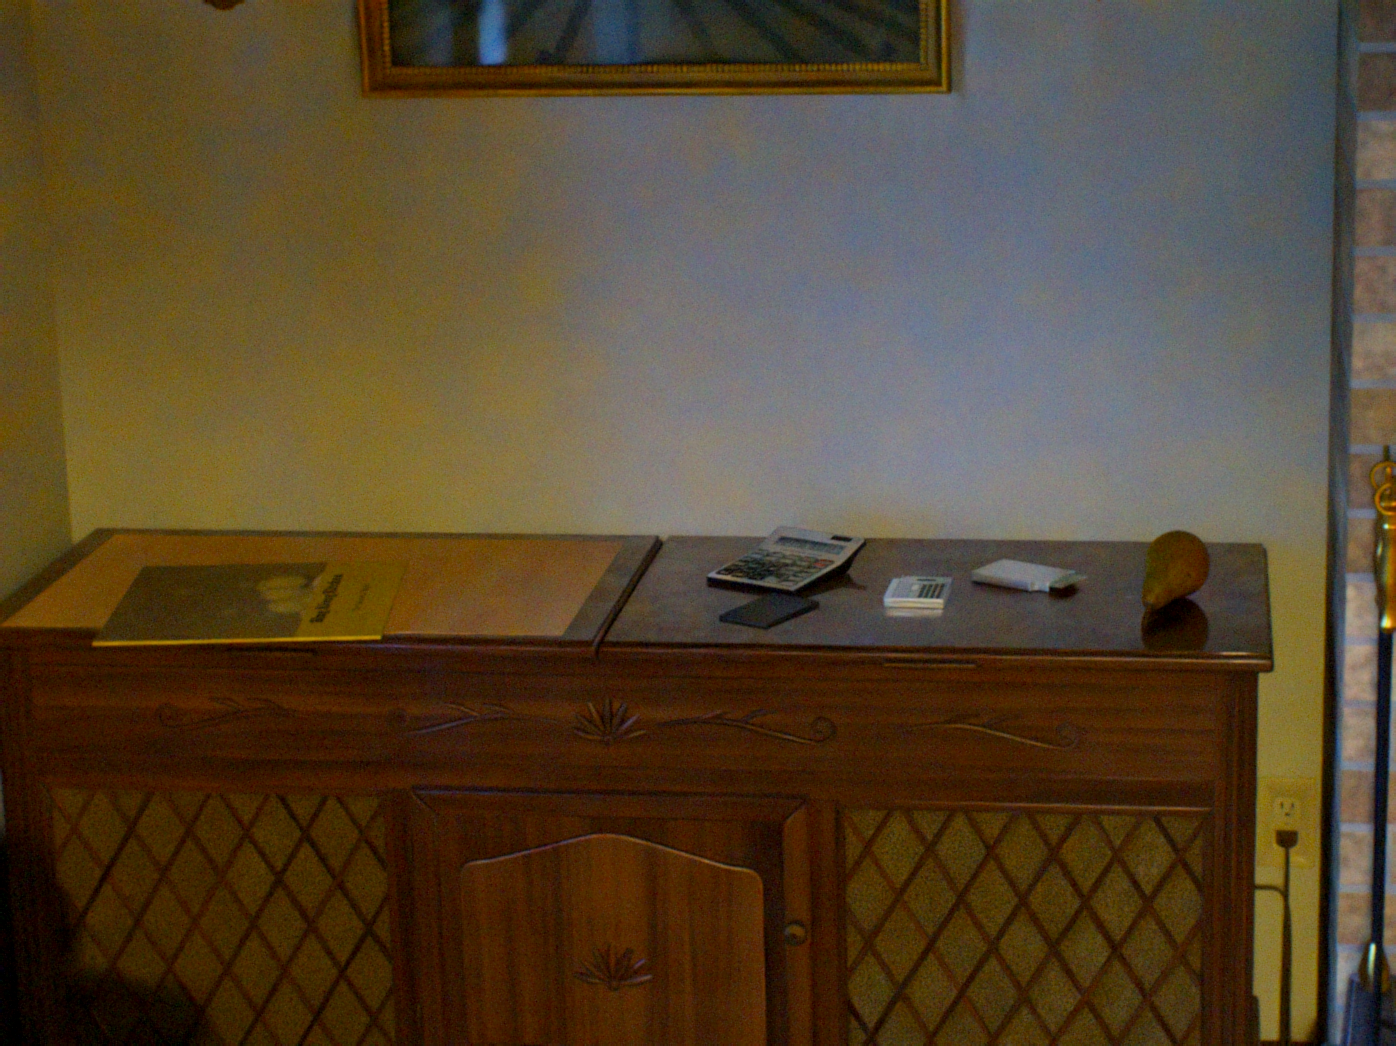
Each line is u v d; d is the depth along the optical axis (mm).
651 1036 3651
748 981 3617
